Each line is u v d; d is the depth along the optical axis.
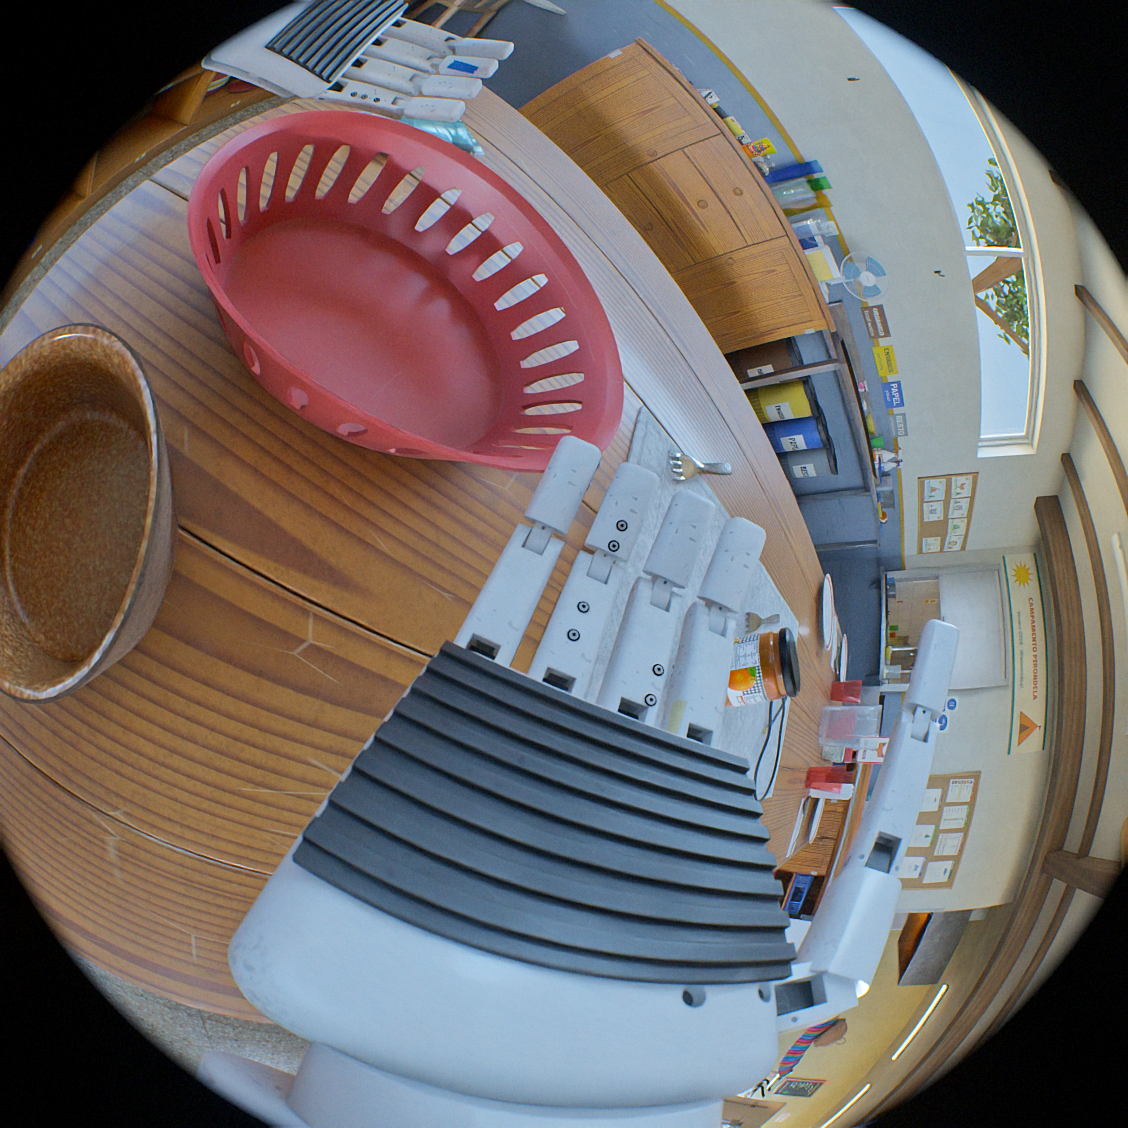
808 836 1.033
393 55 0.063
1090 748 0.780
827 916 0.053
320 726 0.146
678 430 0.386
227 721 0.116
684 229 1.321
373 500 0.172
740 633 0.465
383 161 0.155
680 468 0.370
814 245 1.356
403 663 0.178
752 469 0.554
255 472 0.132
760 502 0.566
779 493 0.660
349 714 0.156
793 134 0.878
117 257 0.053
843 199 1.093
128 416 0.075
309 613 0.148
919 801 0.069
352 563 0.164
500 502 0.225
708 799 0.070
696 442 0.414
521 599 0.112
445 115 0.106
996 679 2.269
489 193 0.152
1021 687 2.032
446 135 0.167
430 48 0.070
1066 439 1.255
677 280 1.582
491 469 0.221
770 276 1.396
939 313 1.348
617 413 0.199
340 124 0.082
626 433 0.318
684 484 0.378
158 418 0.060
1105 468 0.777
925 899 1.778
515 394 0.222
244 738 0.120
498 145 0.227
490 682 0.081
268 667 0.133
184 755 0.098
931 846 2.052
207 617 0.115
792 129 0.852
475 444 0.206
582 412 0.203
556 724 0.076
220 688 0.116
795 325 1.572
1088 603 1.187
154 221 0.061
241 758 0.117
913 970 1.369
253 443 0.130
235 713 0.119
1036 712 1.792
